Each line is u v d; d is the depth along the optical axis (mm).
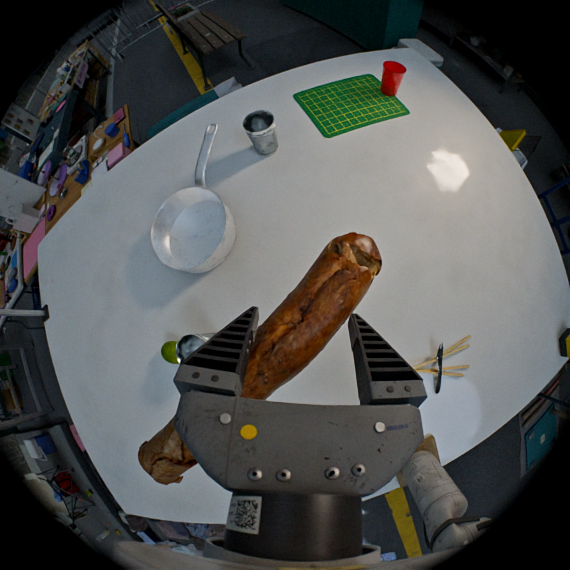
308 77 573
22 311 556
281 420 101
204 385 121
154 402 553
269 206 547
